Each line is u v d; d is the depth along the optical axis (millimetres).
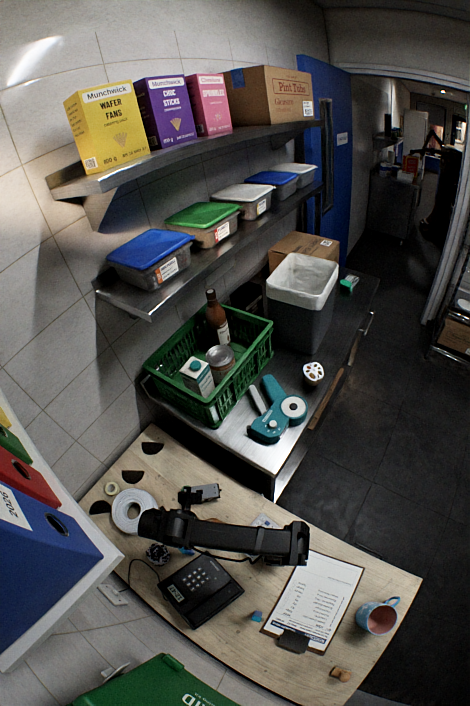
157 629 590
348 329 1162
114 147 471
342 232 2025
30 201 515
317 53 1055
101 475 1074
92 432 960
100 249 732
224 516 894
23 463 304
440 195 2850
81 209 632
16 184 467
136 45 463
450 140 5065
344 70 1192
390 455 1588
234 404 1003
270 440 871
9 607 159
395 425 1714
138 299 698
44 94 393
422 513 1286
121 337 923
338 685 425
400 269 2860
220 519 889
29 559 169
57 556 196
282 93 692
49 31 286
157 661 282
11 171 442
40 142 458
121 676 200
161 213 846
